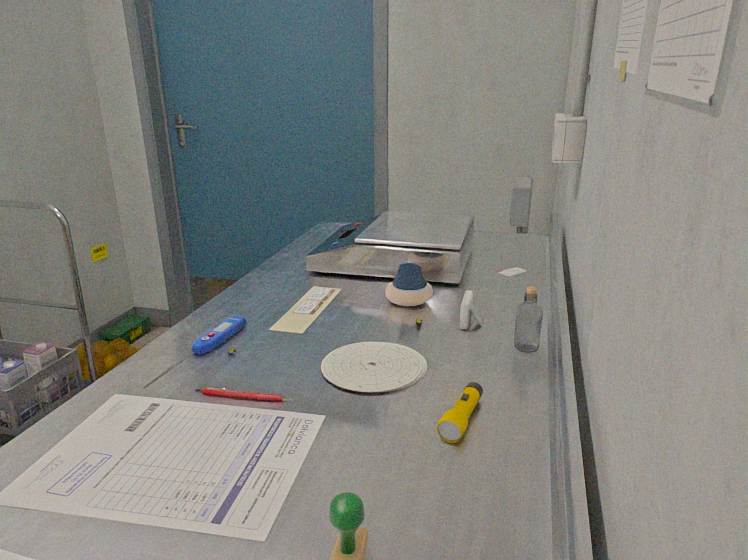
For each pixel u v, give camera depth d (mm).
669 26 427
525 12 2133
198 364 870
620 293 550
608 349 592
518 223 1884
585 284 862
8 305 2341
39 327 2497
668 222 388
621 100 666
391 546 541
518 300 1097
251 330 980
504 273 1236
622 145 624
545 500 597
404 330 976
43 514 585
